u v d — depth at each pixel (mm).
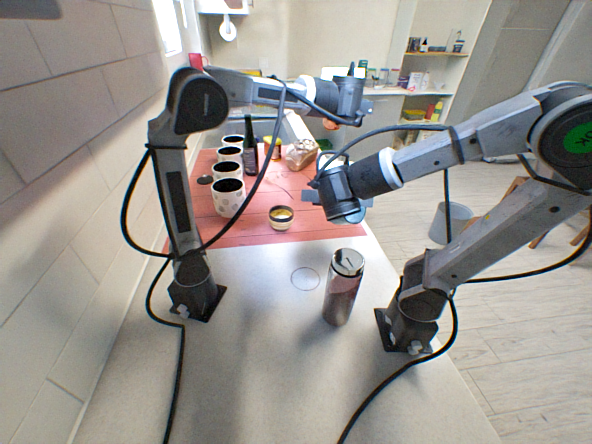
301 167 1023
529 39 2449
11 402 279
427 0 2602
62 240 367
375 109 2651
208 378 419
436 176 2978
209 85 290
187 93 284
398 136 3502
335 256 415
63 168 379
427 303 377
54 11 118
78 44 435
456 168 3164
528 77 2679
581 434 1072
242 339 473
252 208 818
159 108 795
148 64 734
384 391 409
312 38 2681
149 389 405
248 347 461
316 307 530
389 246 1991
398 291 434
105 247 467
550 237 2115
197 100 292
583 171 218
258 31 2064
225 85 313
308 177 997
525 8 2283
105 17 526
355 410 387
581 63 2569
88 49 461
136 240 585
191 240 421
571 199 248
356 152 2929
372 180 326
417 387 414
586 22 2338
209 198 861
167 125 309
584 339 1408
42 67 355
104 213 472
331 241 697
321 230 734
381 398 401
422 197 2592
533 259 1904
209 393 402
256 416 379
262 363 440
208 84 289
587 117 198
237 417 378
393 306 454
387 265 629
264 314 515
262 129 1622
